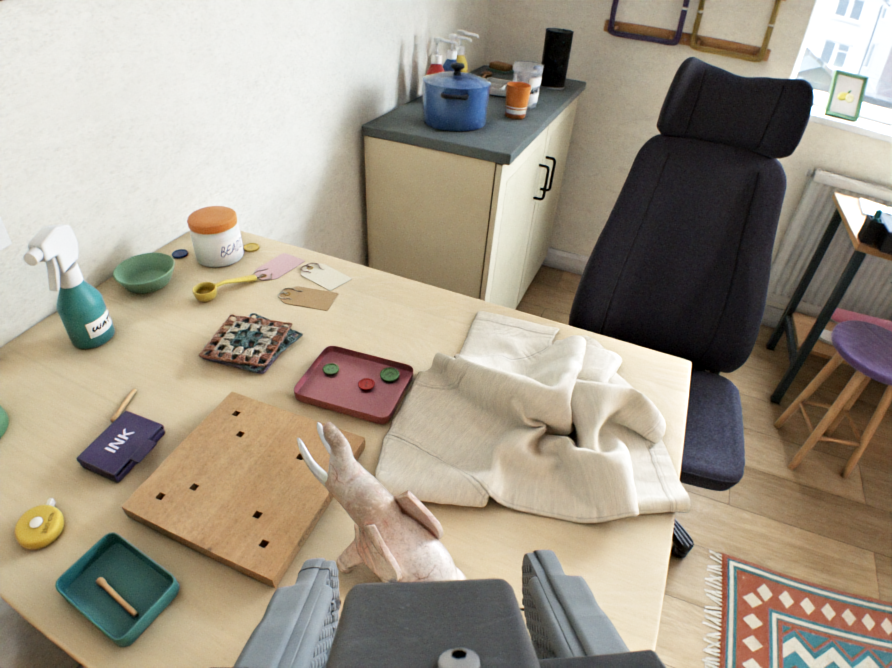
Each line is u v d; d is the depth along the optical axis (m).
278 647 0.126
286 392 0.700
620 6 1.915
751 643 1.253
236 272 0.918
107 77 0.767
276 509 0.541
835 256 2.027
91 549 0.485
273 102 1.141
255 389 0.701
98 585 0.474
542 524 0.567
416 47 1.656
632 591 0.511
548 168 1.781
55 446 0.602
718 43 1.838
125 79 0.797
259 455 0.593
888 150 1.792
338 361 0.747
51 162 0.729
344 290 0.894
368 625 0.083
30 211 0.722
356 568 0.517
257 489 0.558
